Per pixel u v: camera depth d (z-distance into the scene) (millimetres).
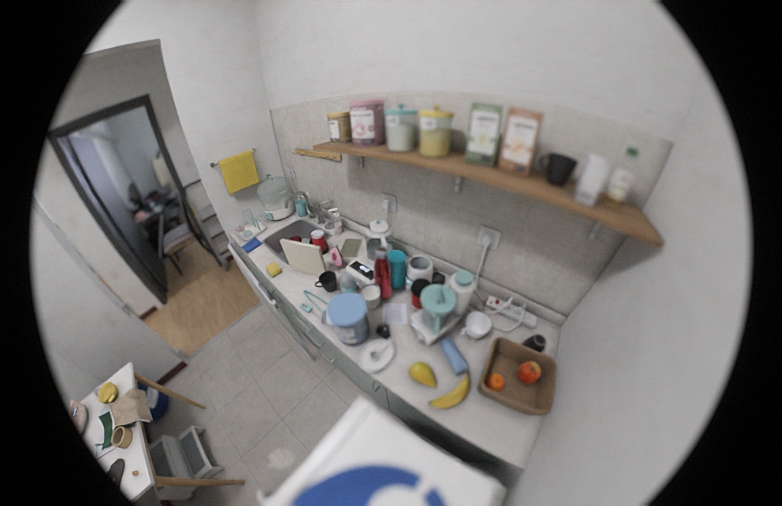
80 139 822
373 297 880
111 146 2003
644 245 345
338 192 1244
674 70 183
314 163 1247
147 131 2706
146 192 3133
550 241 628
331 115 741
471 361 662
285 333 1633
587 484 178
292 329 1132
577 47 306
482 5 372
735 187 105
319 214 1347
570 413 364
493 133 487
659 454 104
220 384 1211
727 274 109
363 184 1073
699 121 171
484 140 510
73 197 762
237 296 1930
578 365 455
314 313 828
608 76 297
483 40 434
